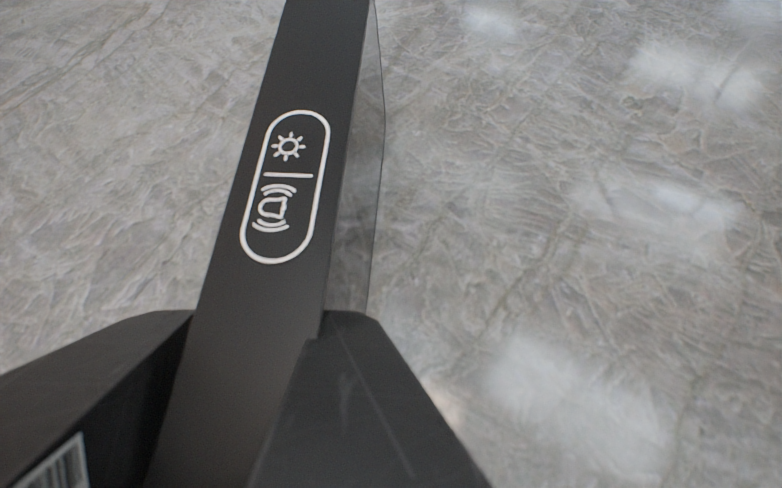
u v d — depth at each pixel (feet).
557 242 0.544
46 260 0.568
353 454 0.170
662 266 0.523
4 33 0.789
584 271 0.525
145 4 0.808
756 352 0.472
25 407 0.195
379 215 0.575
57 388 0.210
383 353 0.248
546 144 0.615
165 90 0.702
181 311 0.300
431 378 0.476
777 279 0.508
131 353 0.243
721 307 0.497
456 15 0.752
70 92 0.710
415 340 0.496
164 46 0.751
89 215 0.597
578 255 0.535
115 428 0.213
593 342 0.485
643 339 0.484
